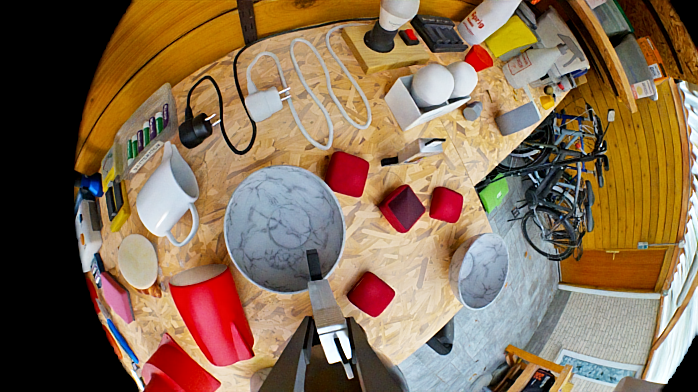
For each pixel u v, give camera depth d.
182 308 0.079
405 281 0.282
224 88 0.185
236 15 0.136
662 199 0.734
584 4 0.148
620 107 0.966
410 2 0.185
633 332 0.742
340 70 0.271
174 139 0.143
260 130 0.213
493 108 0.437
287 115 0.231
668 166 0.593
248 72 0.188
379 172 0.284
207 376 0.098
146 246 0.092
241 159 0.198
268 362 0.168
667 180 0.635
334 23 0.270
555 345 1.692
